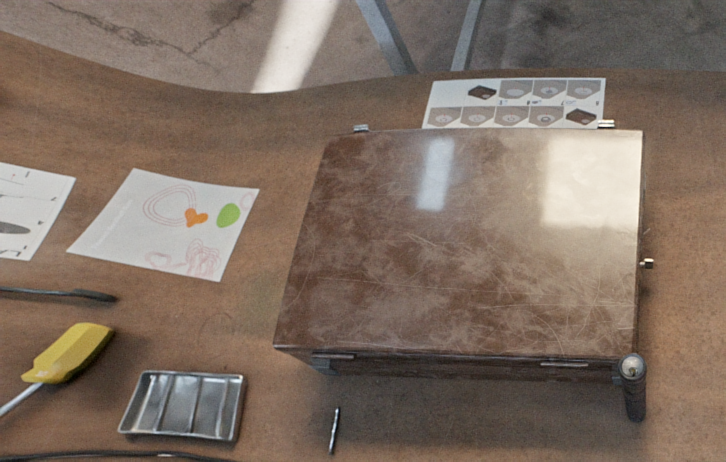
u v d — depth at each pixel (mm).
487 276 661
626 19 2040
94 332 775
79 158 882
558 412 751
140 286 819
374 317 649
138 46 2049
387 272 664
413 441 744
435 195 692
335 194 697
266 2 2134
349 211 689
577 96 894
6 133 887
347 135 724
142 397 759
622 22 2035
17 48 928
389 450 741
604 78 903
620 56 1985
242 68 2042
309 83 2007
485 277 660
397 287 659
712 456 732
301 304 655
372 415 754
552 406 754
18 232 841
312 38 2081
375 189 697
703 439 738
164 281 821
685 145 865
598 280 657
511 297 653
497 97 896
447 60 2001
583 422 747
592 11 2056
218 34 2084
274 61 2051
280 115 908
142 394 759
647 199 840
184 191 868
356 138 721
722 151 861
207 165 883
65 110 905
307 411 757
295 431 749
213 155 889
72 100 910
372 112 897
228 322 797
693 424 744
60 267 827
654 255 814
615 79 903
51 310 806
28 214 850
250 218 848
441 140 715
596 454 735
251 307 803
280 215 846
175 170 881
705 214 831
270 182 866
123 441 747
